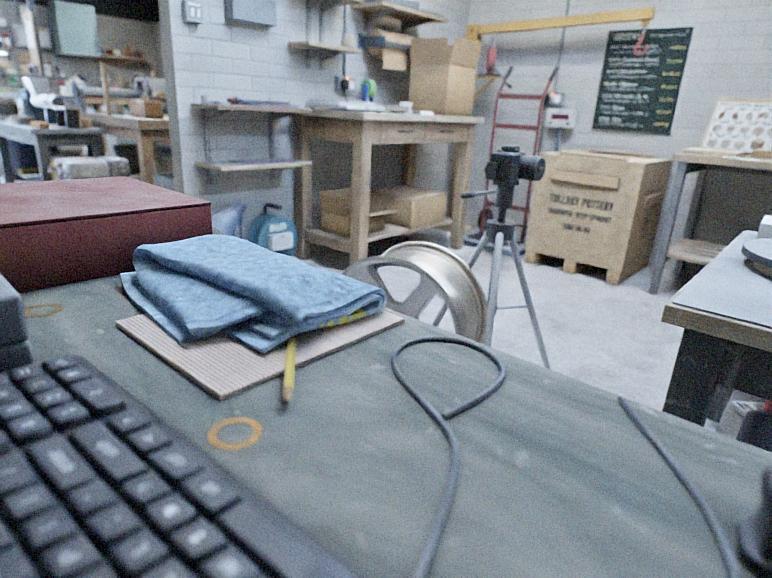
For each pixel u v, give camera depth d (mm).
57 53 7388
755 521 247
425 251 1723
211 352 395
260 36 2681
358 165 2683
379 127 2699
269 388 358
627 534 249
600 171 2941
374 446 303
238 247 568
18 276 495
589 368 2002
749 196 3040
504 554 234
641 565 232
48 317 450
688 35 3052
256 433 308
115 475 239
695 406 960
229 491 235
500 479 281
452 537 241
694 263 3310
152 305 467
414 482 276
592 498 271
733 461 307
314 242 3077
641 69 3254
